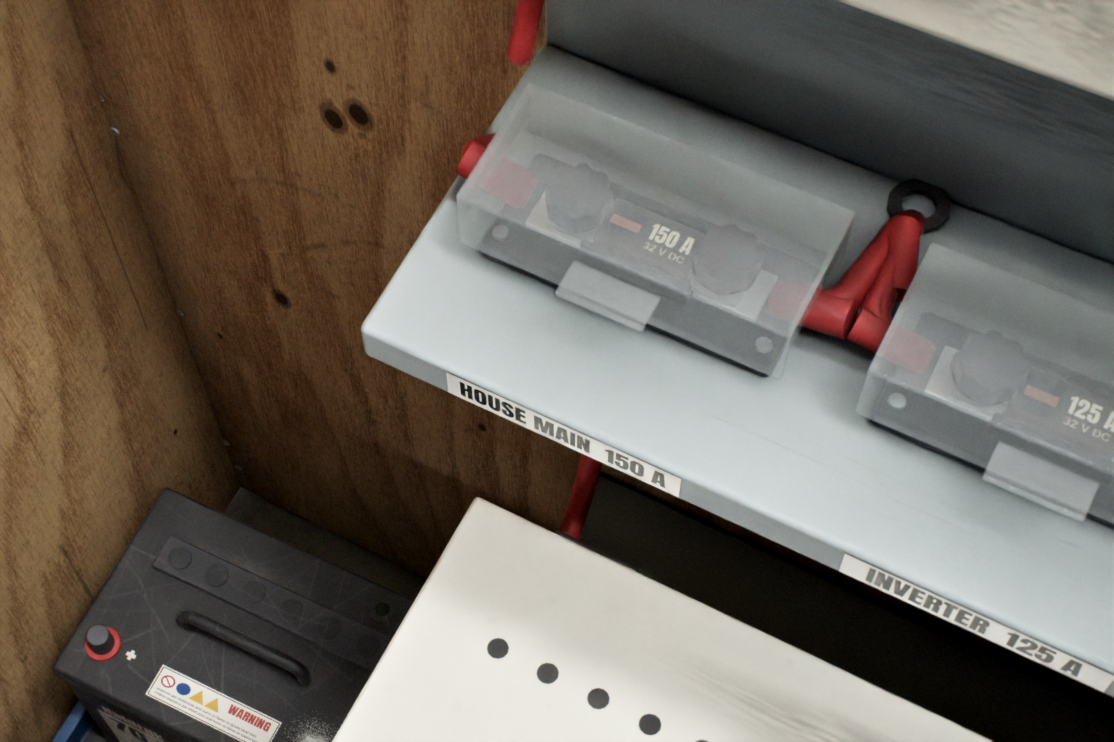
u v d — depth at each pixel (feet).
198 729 4.367
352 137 3.591
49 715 5.163
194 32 3.569
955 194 2.314
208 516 4.640
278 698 4.392
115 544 5.087
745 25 2.254
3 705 4.858
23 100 3.738
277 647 4.455
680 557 4.159
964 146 2.230
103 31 3.757
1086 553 2.077
